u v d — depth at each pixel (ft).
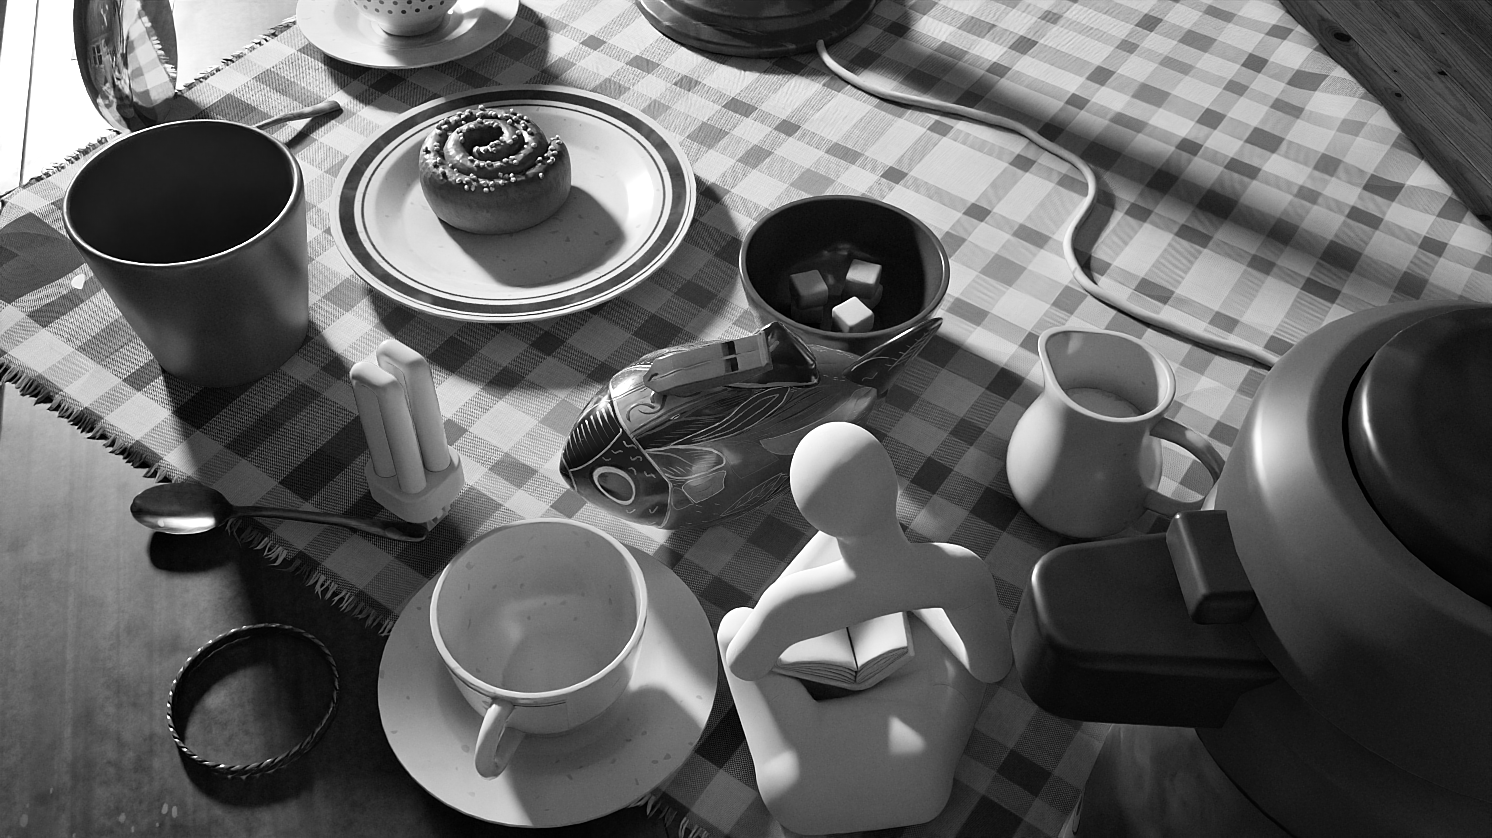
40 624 2.016
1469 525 0.984
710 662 1.940
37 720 1.917
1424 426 1.038
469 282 2.460
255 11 3.028
